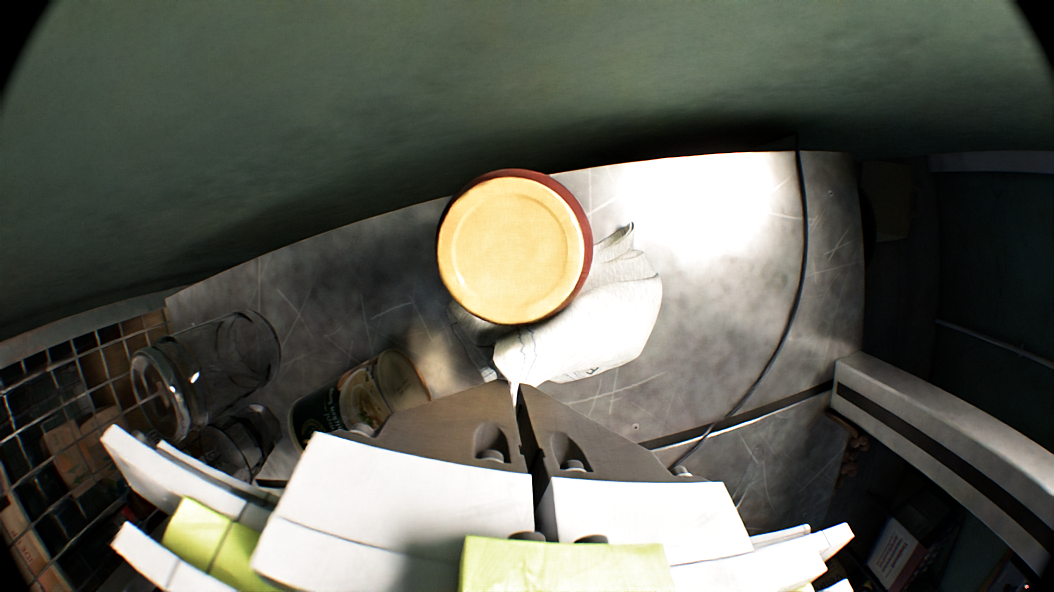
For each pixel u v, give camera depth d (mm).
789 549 52
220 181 181
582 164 538
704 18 122
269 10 65
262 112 127
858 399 302
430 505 53
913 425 209
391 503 51
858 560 1323
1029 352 436
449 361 341
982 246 751
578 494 62
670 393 350
